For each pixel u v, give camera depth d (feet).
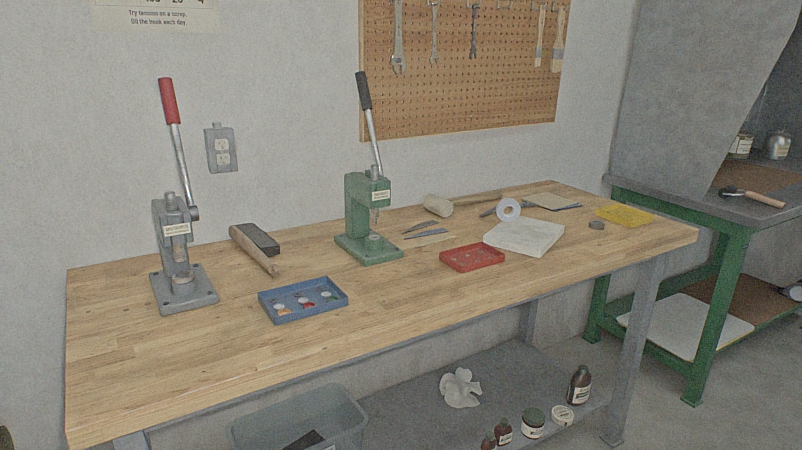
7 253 3.889
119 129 4.004
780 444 6.377
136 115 4.033
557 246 4.703
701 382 6.842
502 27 5.521
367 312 3.560
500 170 6.339
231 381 2.877
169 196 3.351
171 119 3.561
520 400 6.225
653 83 6.564
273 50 4.417
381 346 3.398
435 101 5.387
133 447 2.893
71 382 2.815
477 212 5.519
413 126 5.348
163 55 3.991
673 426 6.630
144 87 3.997
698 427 6.622
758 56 5.497
